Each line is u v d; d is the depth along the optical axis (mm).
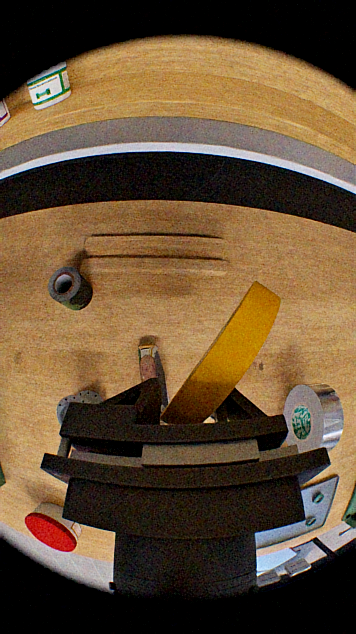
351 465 278
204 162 259
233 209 353
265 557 333
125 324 302
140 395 105
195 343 304
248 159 272
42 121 91
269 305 107
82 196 315
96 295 307
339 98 101
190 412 99
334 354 317
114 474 59
